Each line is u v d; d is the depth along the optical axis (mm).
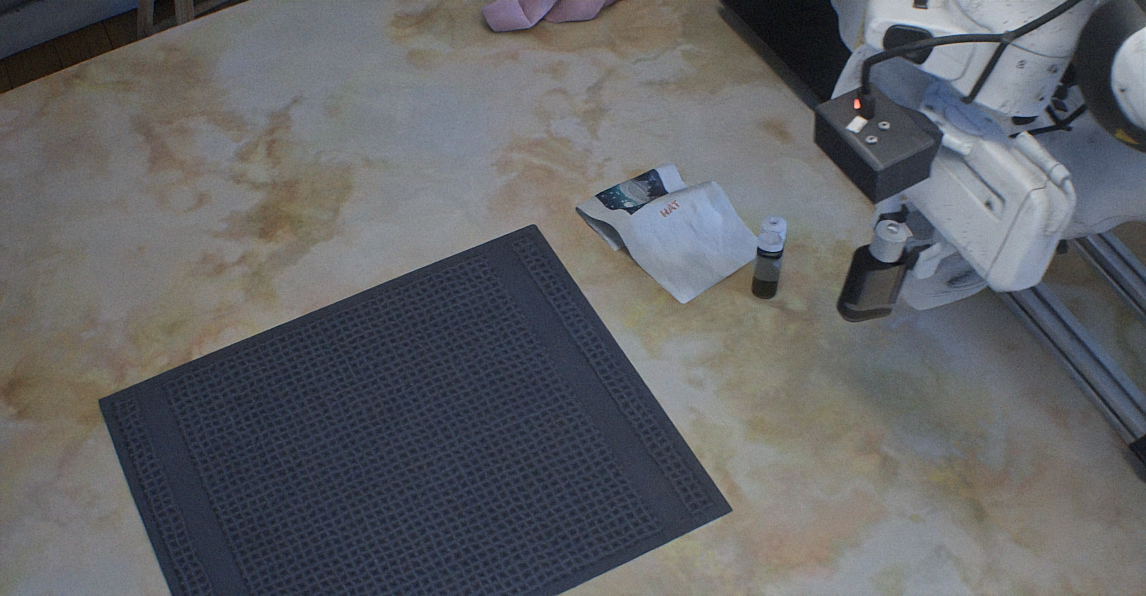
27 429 1164
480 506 1115
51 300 1260
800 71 1402
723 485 1129
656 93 1434
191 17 2387
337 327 1234
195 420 1169
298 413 1174
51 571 1073
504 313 1243
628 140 1388
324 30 1508
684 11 1522
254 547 1089
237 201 1340
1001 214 840
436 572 1076
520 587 1067
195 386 1192
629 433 1160
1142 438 1107
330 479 1131
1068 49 797
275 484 1128
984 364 1206
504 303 1250
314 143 1390
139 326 1239
